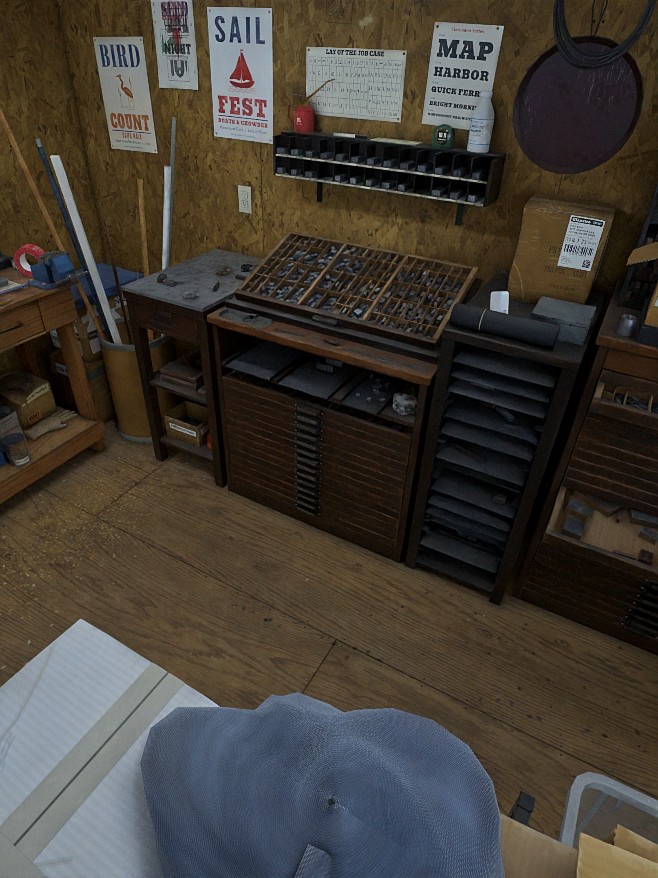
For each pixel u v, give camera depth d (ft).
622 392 5.129
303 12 6.394
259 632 6.505
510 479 5.872
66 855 1.551
